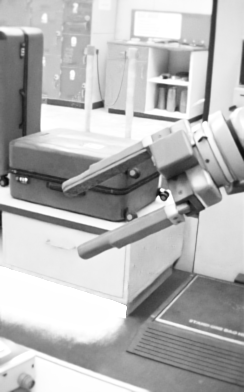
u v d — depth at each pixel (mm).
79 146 2456
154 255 2562
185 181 530
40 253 2519
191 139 534
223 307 2479
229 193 615
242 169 520
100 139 2600
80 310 2520
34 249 2529
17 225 2538
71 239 2420
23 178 2520
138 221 547
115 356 2192
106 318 2467
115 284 2377
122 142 2570
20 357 1093
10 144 2523
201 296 2570
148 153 580
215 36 2562
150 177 2546
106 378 1211
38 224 2481
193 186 523
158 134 563
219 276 2872
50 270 2518
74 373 1152
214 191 527
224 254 2829
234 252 2801
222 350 2174
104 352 2214
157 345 2231
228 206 2753
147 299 2651
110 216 2371
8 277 2745
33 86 2751
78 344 2258
